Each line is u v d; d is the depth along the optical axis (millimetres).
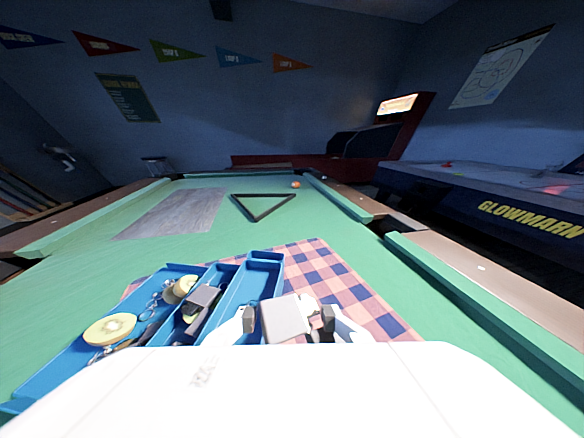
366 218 569
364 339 92
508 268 1193
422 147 2228
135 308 283
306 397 58
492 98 1522
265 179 1143
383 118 2458
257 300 236
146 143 2360
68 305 295
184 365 70
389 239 462
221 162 2794
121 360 73
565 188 956
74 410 54
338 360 73
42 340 245
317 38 1900
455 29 1694
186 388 61
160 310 281
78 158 2258
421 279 356
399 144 2376
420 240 436
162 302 294
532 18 1253
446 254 385
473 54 1597
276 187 971
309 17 1768
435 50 1895
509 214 859
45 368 210
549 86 1232
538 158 1334
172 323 220
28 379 200
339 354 76
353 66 2162
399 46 2101
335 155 2982
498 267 349
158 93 1986
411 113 2060
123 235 497
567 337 227
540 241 776
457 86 1757
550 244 750
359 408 55
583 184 1043
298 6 1697
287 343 242
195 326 194
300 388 61
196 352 77
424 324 271
